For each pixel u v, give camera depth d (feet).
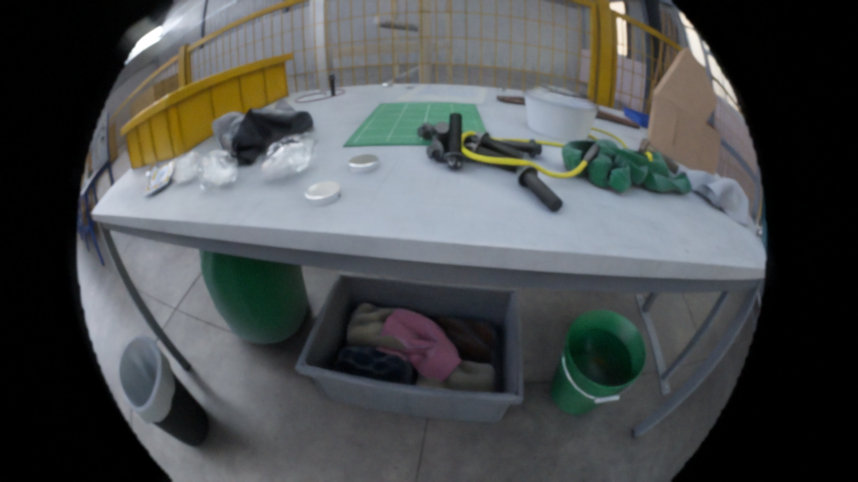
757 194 0.984
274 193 1.103
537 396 2.872
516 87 18.967
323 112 2.160
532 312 3.842
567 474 2.037
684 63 1.084
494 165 1.253
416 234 0.872
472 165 1.249
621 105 19.486
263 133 1.464
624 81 19.860
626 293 3.963
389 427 2.674
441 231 0.881
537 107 1.566
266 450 2.281
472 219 0.928
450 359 2.825
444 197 1.036
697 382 1.396
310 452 2.362
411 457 2.402
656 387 2.592
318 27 4.200
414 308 3.552
